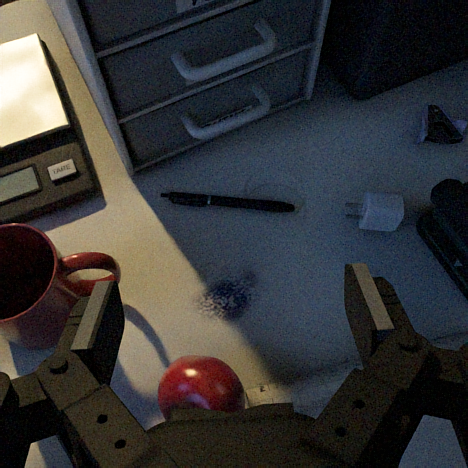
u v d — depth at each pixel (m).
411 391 0.131
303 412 0.433
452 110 0.581
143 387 0.445
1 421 0.134
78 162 0.534
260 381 0.446
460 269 0.476
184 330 0.468
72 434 0.127
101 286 0.181
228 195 0.535
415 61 0.561
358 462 0.107
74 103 0.599
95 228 0.520
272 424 0.123
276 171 0.548
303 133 0.571
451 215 0.419
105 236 0.516
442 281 0.485
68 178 0.527
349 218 0.502
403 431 0.139
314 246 0.505
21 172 0.527
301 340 0.462
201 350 0.459
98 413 0.124
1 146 0.526
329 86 0.602
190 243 0.510
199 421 0.126
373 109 0.585
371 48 0.513
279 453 0.116
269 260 0.499
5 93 0.560
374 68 0.537
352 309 0.177
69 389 0.138
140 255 0.505
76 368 0.145
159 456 0.109
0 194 0.518
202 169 0.551
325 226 0.515
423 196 0.529
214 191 0.538
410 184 0.536
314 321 0.470
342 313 0.473
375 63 0.530
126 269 0.498
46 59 0.584
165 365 0.454
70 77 0.618
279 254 0.502
